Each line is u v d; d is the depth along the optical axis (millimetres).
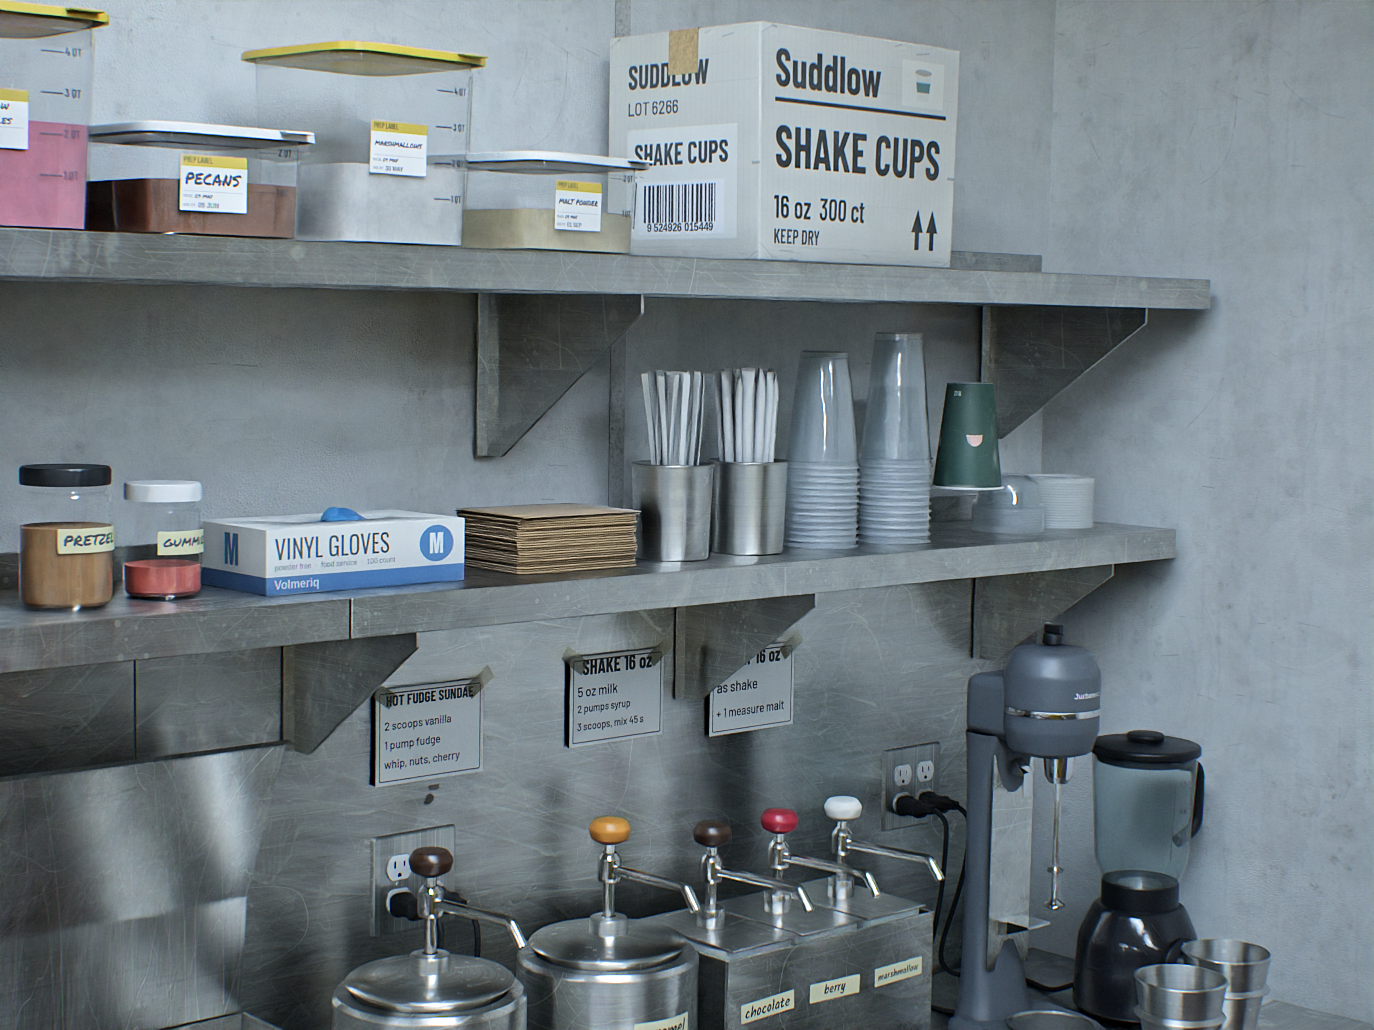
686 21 2750
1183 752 2920
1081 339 3037
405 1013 2258
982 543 2809
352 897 2502
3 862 2113
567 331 2457
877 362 3028
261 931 2425
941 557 2734
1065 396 3242
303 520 2278
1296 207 2944
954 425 2853
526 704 2648
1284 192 2957
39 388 2215
